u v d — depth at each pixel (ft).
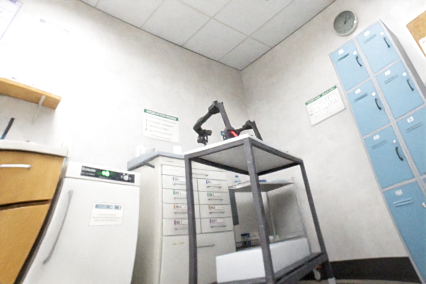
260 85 12.200
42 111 6.054
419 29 7.816
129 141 7.379
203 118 6.875
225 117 6.293
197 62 11.856
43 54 7.014
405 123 5.745
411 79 6.133
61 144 5.903
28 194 3.696
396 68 6.579
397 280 5.515
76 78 7.410
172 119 9.026
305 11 11.283
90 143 6.479
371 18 9.458
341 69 7.882
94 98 7.460
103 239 3.956
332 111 8.957
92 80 7.789
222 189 6.322
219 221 5.598
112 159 6.626
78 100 7.027
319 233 5.483
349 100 7.218
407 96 6.018
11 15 6.878
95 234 3.927
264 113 11.267
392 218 4.971
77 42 8.190
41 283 3.389
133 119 7.983
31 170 3.875
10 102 5.626
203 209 5.576
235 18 10.989
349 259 6.261
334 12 10.891
